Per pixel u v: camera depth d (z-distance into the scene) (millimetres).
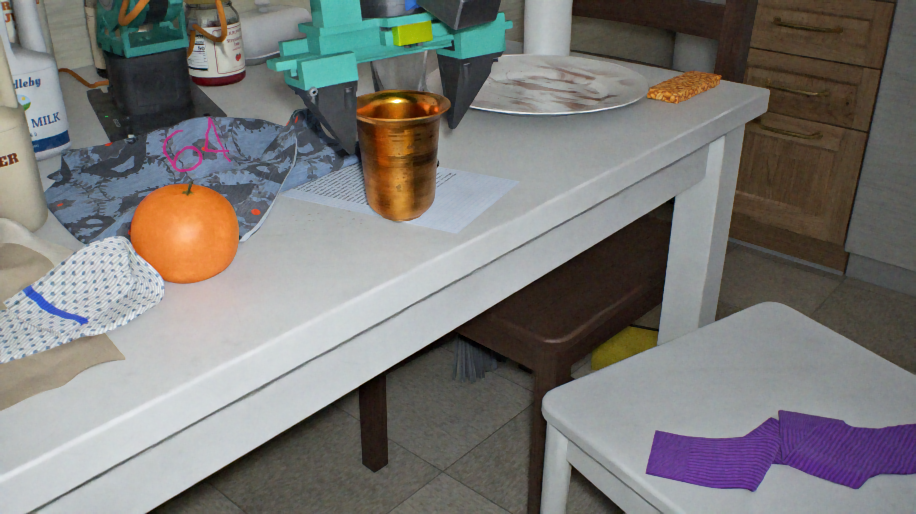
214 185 696
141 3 638
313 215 699
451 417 1650
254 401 583
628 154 828
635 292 1186
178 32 936
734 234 2343
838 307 2021
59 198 727
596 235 890
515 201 723
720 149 1038
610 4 1354
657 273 1229
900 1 1774
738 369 1003
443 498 1447
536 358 1108
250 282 594
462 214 696
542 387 1118
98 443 448
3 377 486
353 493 1459
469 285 739
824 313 1996
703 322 1166
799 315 1115
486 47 650
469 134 886
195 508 1424
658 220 1395
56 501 484
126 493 522
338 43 593
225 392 507
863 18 1853
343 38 593
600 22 2209
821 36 1937
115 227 629
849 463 830
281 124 923
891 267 2075
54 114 817
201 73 1058
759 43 2037
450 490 1464
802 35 1965
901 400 942
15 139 632
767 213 2182
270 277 601
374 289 585
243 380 516
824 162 2036
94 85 1044
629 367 1009
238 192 699
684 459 851
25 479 420
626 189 911
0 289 559
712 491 815
